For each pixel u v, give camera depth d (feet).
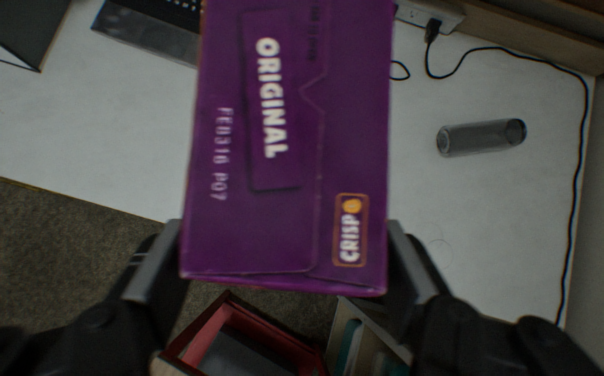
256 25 0.309
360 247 0.290
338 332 4.019
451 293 0.280
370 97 0.301
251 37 0.308
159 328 0.266
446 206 2.145
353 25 0.309
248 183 0.296
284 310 4.308
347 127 0.300
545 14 2.157
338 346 3.992
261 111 0.301
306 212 0.292
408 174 2.154
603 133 2.301
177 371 1.785
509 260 2.129
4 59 1.981
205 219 0.294
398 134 2.193
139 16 2.082
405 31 2.329
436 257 2.081
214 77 0.306
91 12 2.108
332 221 0.293
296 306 4.332
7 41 1.752
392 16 0.309
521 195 2.214
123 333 0.214
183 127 2.048
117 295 0.262
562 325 2.095
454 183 2.177
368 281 0.287
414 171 2.162
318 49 0.305
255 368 3.397
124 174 1.963
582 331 2.038
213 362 3.364
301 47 0.306
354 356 2.983
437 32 2.187
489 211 2.171
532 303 2.098
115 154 1.977
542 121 2.326
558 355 0.213
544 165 2.270
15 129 1.940
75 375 0.188
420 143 2.199
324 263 0.289
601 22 2.052
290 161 0.296
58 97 1.997
